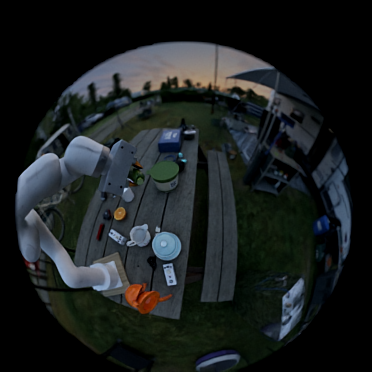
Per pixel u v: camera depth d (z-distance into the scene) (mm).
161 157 736
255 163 1170
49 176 64
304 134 1124
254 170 1277
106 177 194
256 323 349
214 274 653
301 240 1065
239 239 1180
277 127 828
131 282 380
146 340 546
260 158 1069
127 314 731
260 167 1205
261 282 541
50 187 76
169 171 508
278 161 1196
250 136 2557
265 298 356
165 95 4868
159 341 562
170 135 740
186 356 392
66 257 176
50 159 56
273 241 1135
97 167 162
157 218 523
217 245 747
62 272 125
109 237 473
